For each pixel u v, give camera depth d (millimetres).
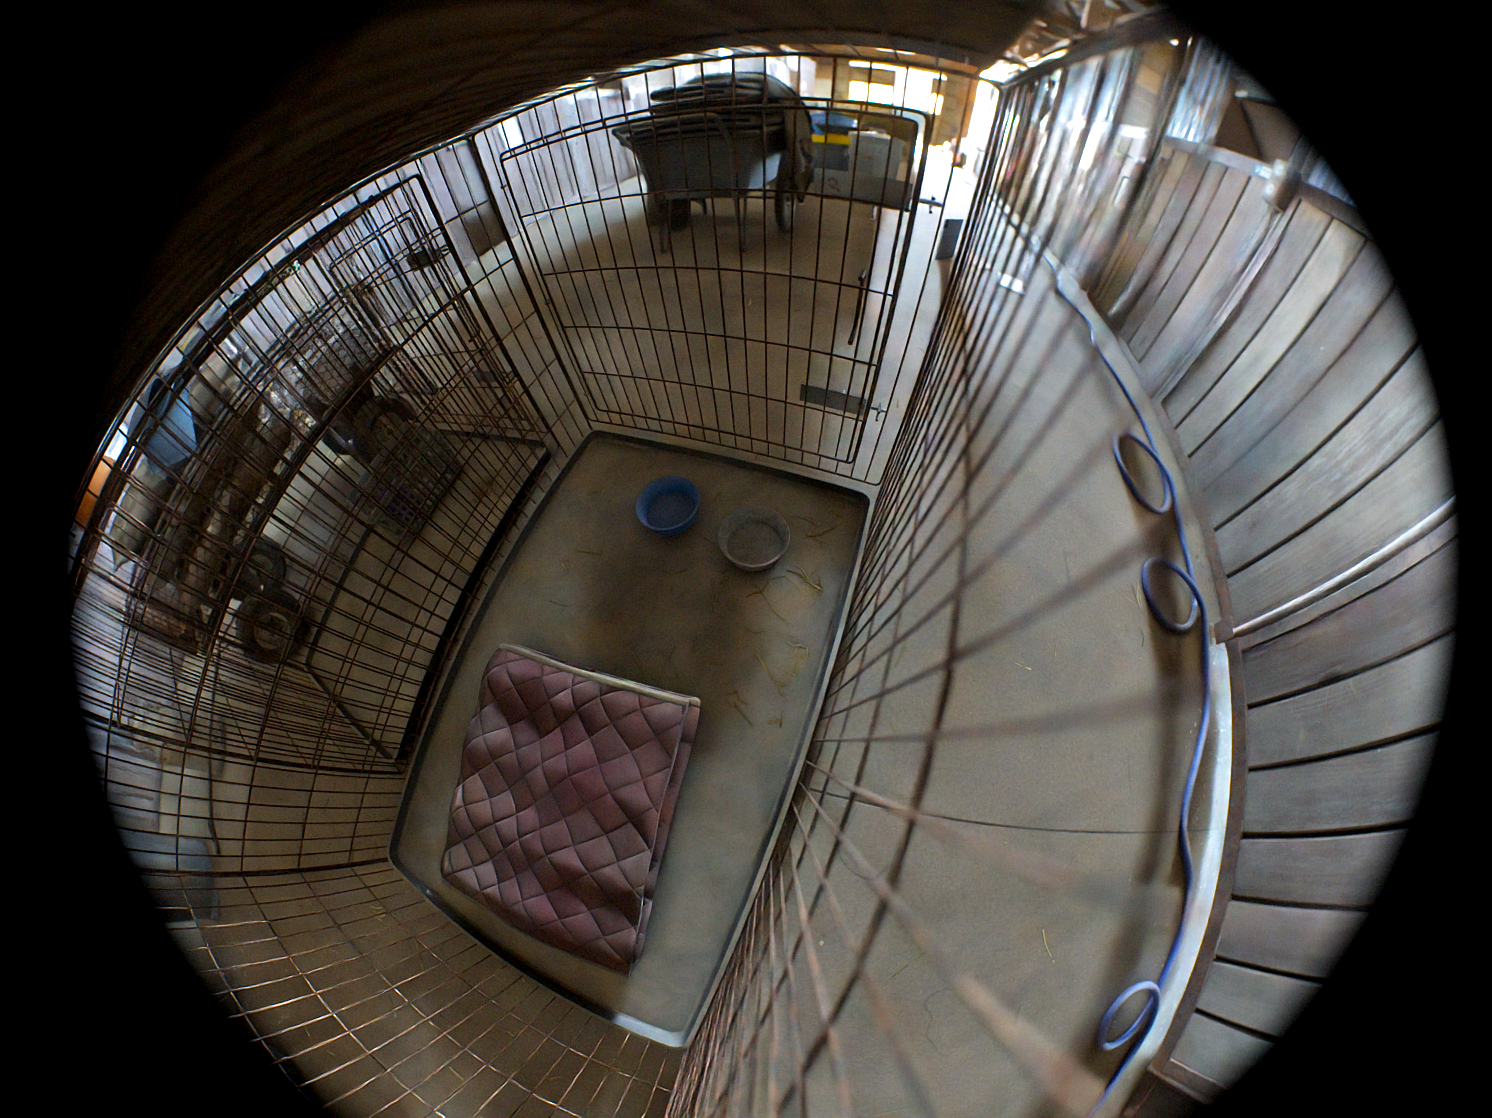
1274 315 361
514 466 899
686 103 243
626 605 727
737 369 1055
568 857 444
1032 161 2063
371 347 691
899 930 472
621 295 1340
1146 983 278
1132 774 546
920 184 277
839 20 84
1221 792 470
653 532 797
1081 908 436
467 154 1360
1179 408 928
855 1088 303
